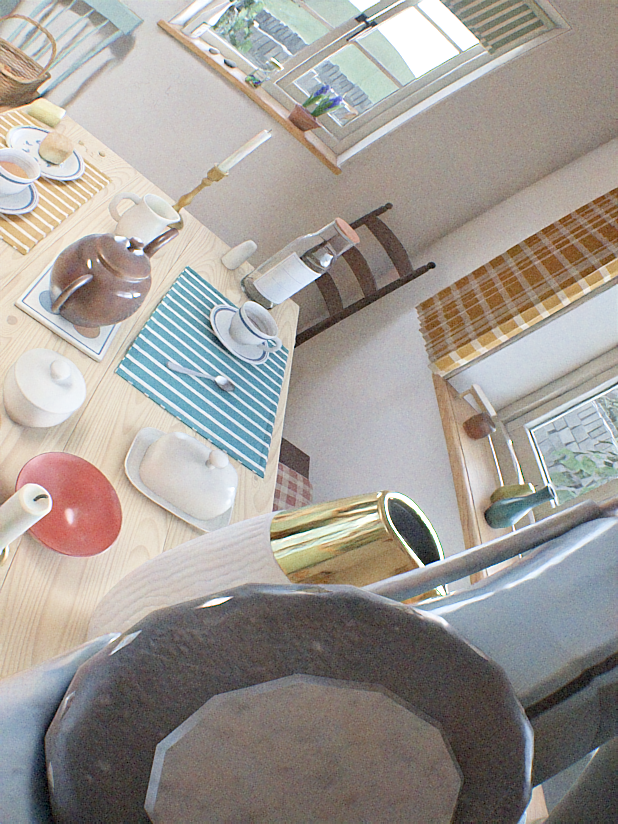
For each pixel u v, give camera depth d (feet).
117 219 2.870
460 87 5.334
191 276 3.343
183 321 3.010
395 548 0.975
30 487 0.840
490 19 4.892
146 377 2.518
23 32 4.512
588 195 5.126
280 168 6.160
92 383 2.229
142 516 2.060
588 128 5.503
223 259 3.781
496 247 5.704
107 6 4.289
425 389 4.891
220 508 2.212
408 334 5.727
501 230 5.880
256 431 2.982
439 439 4.324
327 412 5.770
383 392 5.316
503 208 6.211
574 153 5.777
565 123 5.501
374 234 6.285
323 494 4.861
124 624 1.237
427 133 5.775
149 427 2.304
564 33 4.615
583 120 5.435
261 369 3.383
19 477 1.494
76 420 2.053
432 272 6.313
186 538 2.175
